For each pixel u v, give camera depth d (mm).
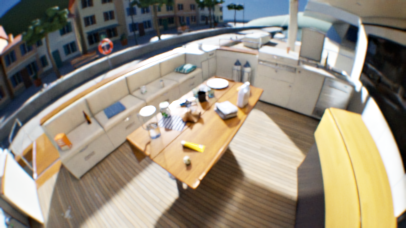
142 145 1045
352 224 257
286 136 1924
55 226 783
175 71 2916
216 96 1557
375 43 967
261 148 1809
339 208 426
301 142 1787
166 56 2925
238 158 1723
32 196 863
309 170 1065
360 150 517
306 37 1990
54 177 1384
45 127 1213
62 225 840
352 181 415
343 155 580
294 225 890
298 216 907
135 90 2410
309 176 1024
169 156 957
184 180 808
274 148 1779
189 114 1237
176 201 1322
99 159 1685
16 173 756
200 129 1160
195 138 1084
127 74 2199
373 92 1333
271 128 2096
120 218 1118
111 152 1882
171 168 879
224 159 1732
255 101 1412
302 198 994
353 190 377
